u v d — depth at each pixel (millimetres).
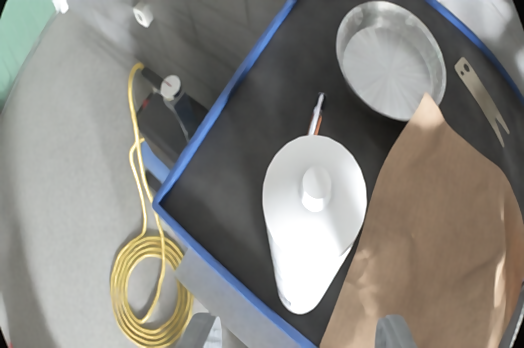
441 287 321
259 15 822
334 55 436
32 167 1569
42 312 1287
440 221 343
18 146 1639
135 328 1252
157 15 1195
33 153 1600
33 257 1388
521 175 352
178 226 366
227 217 375
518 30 306
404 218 355
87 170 1521
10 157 1623
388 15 419
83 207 1457
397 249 333
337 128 400
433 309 310
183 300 1278
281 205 147
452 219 344
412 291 324
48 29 1969
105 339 1245
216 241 368
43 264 1373
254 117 414
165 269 1335
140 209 1430
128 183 1477
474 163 365
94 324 1268
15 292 1320
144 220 1375
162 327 1246
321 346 310
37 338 1234
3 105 1811
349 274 338
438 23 448
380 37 427
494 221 310
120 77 1689
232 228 371
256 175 389
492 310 239
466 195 354
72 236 1412
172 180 387
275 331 361
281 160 156
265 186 154
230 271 356
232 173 392
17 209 1491
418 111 342
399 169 365
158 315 1273
